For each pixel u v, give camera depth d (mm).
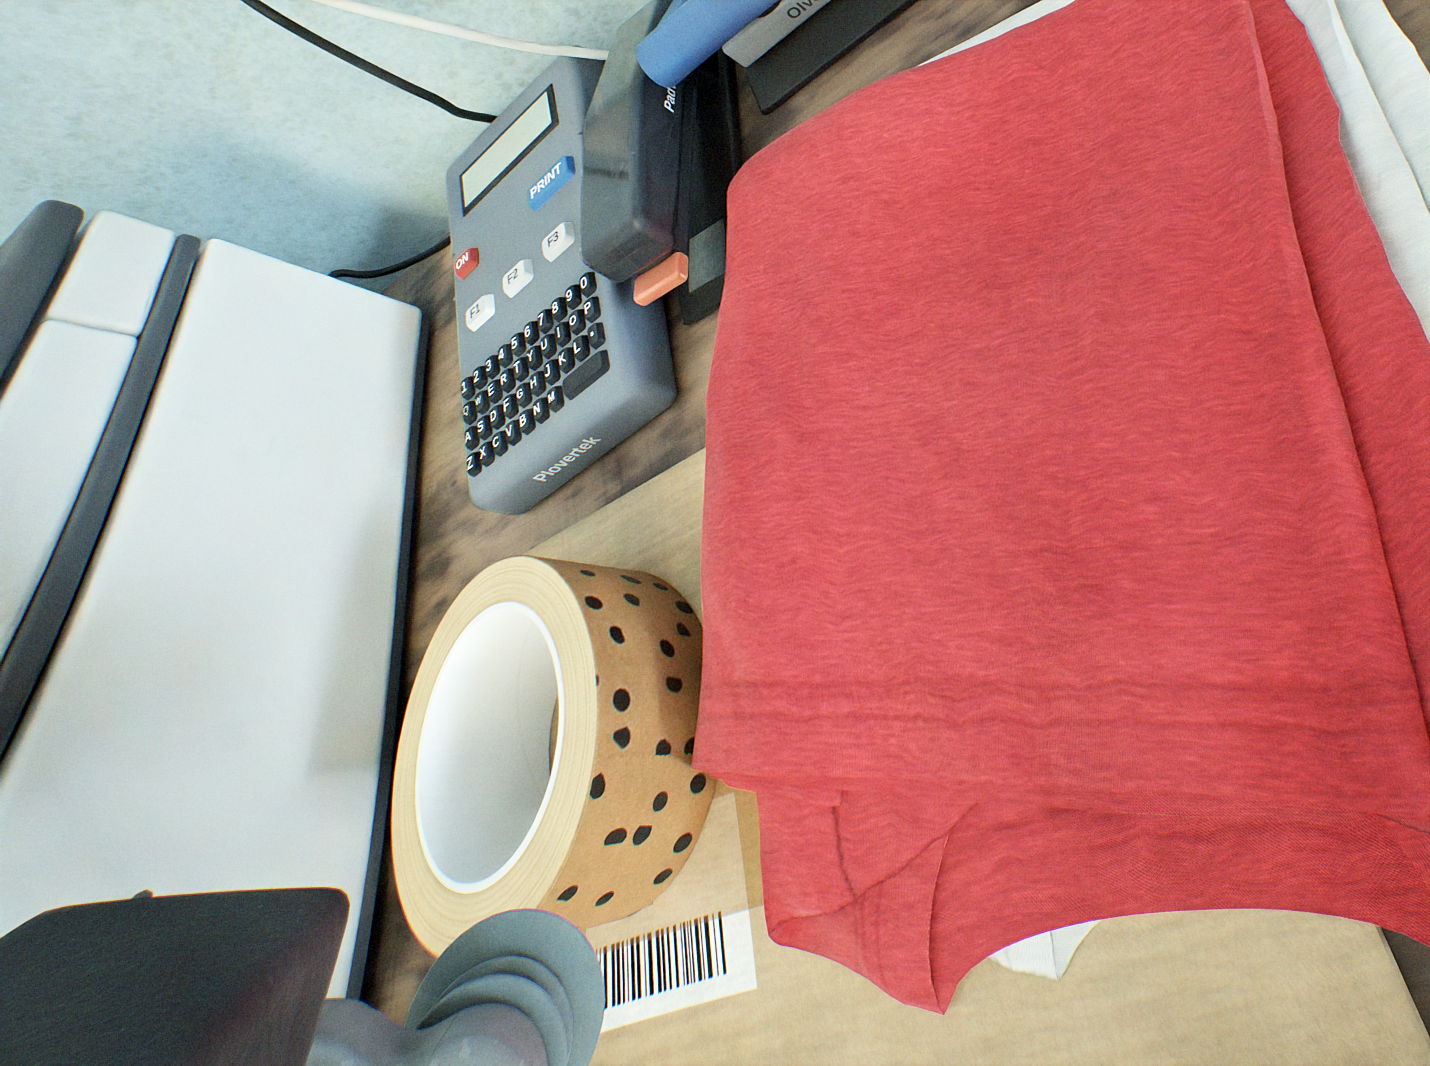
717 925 248
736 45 383
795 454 268
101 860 283
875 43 375
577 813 231
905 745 224
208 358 383
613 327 347
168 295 382
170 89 436
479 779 288
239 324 402
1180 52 262
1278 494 199
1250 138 235
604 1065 250
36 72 410
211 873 300
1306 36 249
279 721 335
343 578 383
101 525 323
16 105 420
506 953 145
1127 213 253
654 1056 242
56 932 90
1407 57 232
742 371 300
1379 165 219
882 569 246
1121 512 215
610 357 340
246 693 331
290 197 513
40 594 302
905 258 297
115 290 365
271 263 431
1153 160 257
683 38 315
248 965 84
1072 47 284
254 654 340
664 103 363
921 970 204
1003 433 245
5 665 288
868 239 306
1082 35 282
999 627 223
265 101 457
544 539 370
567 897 231
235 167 485
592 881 236
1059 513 225
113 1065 74
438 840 262
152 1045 75
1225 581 197
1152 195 250
